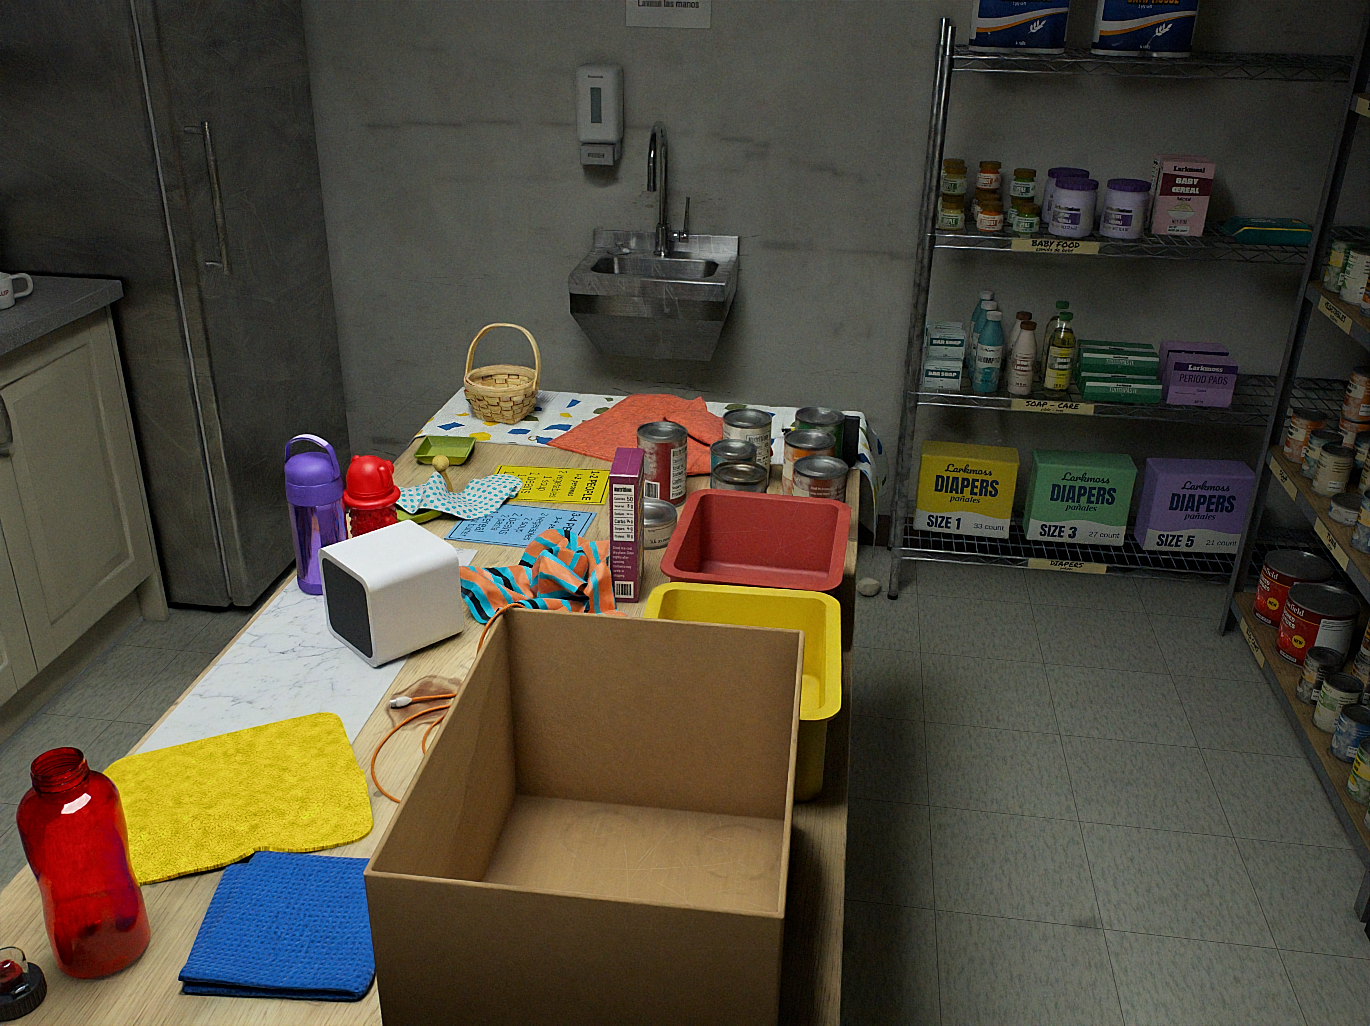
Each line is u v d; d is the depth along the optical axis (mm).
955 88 3079
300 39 3213
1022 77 3046
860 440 2095
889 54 3068
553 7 3136
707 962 806
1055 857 2425
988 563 3267
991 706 2895
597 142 3176
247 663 1439
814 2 3042
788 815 871
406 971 845
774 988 808
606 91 3112
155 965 1023
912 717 2850
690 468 1940
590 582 1539
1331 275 2722
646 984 821
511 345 3547
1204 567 3524
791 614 1392
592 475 1945
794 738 954
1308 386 3184
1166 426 3369
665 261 3271
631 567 1561
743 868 1131
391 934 832
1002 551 3595
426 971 842
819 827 1193
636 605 1579
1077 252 2890
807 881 1125
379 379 3654
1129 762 2707
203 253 2817
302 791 1209
